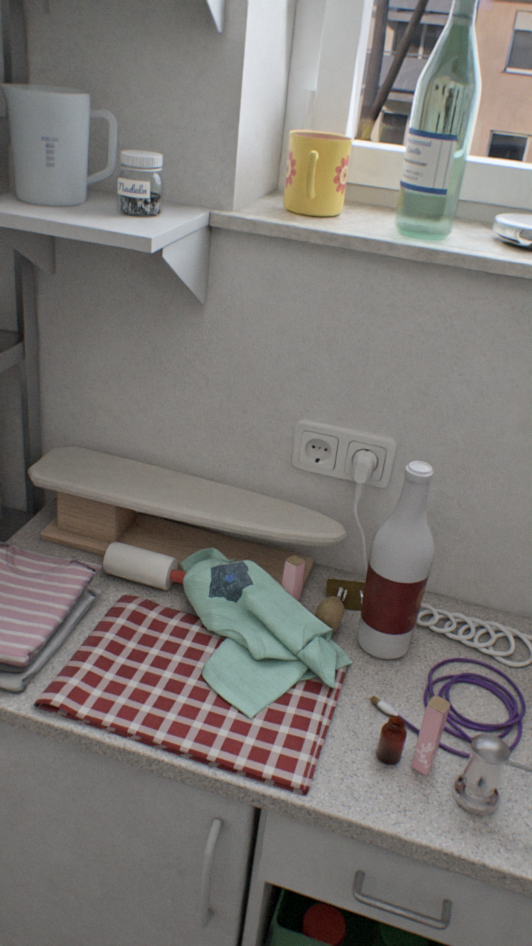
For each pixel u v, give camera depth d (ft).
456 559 3.986
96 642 3.483
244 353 3.838
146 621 3.644
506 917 2.908
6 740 3.355
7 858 3.743
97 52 3.426
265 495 4.154
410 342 3.575
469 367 3.546
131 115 3.500
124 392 4.133
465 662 3.645
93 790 3.329
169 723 3.129
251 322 3.757
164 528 4.287
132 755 3.043
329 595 3.953
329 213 3.613
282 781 2.938
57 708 3.153
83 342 4.075
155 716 3.154
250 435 4.024
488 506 3.810
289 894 4.107
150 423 4.169
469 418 3.648
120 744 3.049
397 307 3.524
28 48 3.505
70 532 4.171
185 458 4.200
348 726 3.238
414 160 3.283
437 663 3.598
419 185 3.301
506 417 3.595
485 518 3.842
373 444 3.812
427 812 2.910
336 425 3.860
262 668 3.410
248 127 3.503
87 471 4.078
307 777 2.975
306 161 3.502
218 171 3.495
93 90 3.502
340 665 3.495
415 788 2.999
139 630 3.593
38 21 3.442
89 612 3.700
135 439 4.241
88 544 4.093
